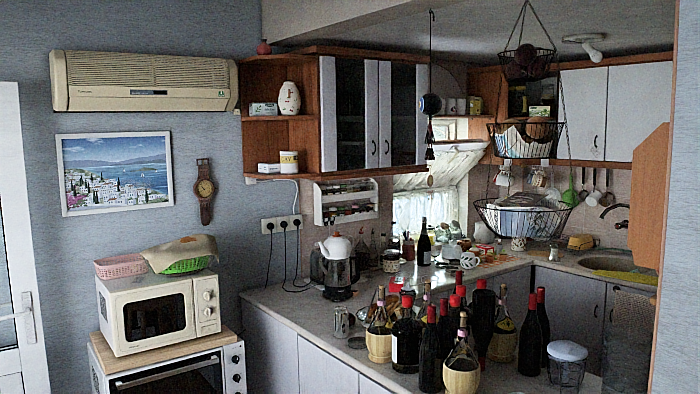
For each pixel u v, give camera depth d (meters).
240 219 2.732
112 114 2.297
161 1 2.369
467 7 1.947
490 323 1.766
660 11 1.985
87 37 2.200
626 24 2.260
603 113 3.130
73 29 2.163
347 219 3.058
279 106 2.594
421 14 2.068
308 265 3.021
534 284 3.389
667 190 1.137
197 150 2.552
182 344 2.172
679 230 1.125
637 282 2.791
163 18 2.383
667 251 1.151
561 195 3.778
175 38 2.427
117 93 2.133
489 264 3.224
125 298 2.013
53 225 2.200
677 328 1.145
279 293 2.727
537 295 1.826
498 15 2.091
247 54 2.654
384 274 3.051
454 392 1.604
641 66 2.914
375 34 2.514
